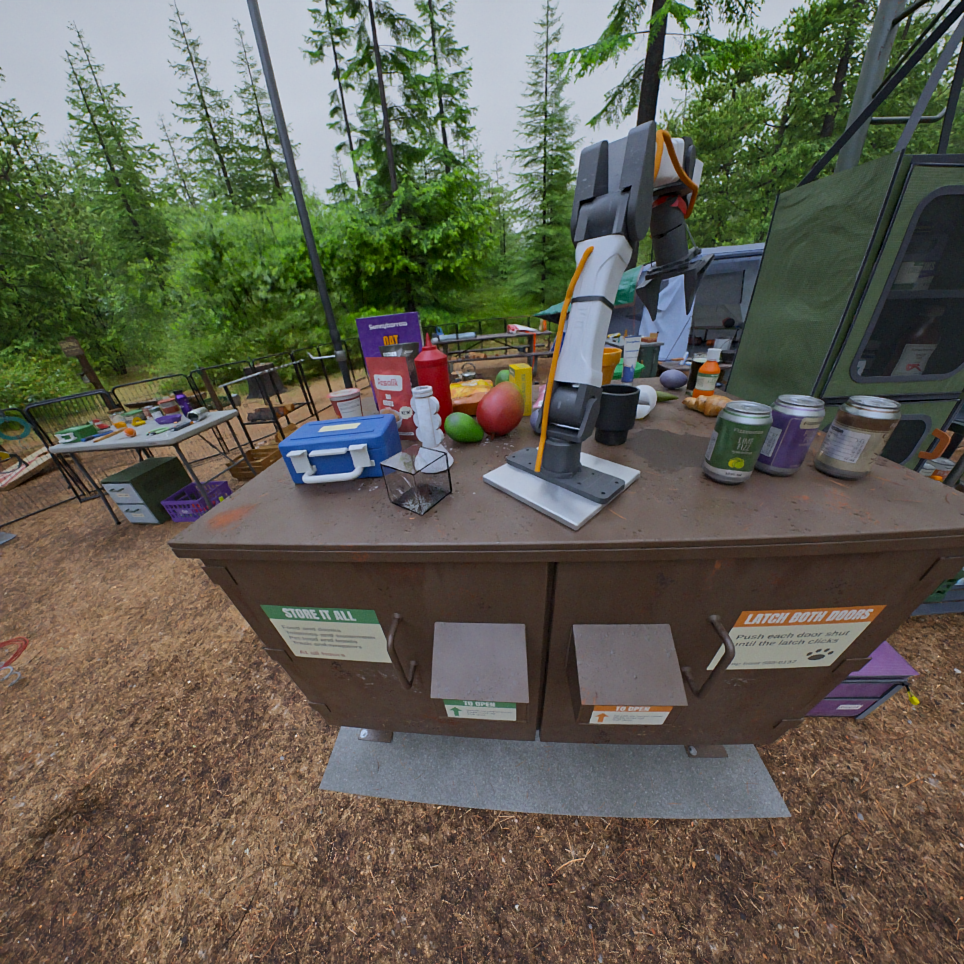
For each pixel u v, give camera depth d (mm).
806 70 8395
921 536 326
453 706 470
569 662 514
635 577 420
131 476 2103
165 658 1261
